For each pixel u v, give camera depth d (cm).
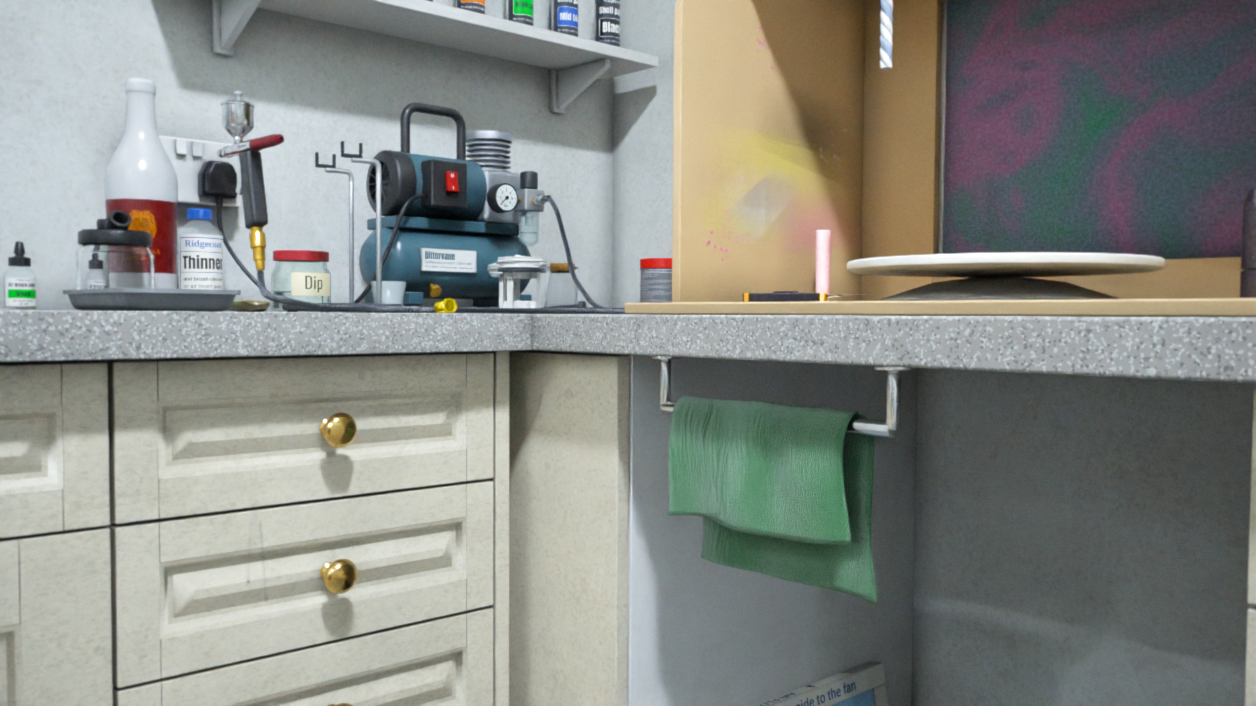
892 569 148.1
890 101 131.1
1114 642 131.1
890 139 131.3
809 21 126.0
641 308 106.7
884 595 146.9
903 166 130.0
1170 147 108.8
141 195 125.7
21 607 85.9
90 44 135.7
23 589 85.9
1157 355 67.4
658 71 188.1
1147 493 127.8
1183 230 108.0
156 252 127.0
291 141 154.6
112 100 137.7
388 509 108.7
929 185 127.4
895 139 130.7
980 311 79.4
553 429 119.6
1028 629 139.4
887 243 131.9
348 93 160.5
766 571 100.5
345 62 160.0
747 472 96.7
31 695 86.6
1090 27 114.5
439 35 163.0
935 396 148.7
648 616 115.5
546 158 186.9
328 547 105.1
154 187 126.4
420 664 112.8
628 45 193.7
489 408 116.9
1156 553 127.2
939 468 148.5
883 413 145.2
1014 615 140.8
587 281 194.3
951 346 78.1
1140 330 68.2
